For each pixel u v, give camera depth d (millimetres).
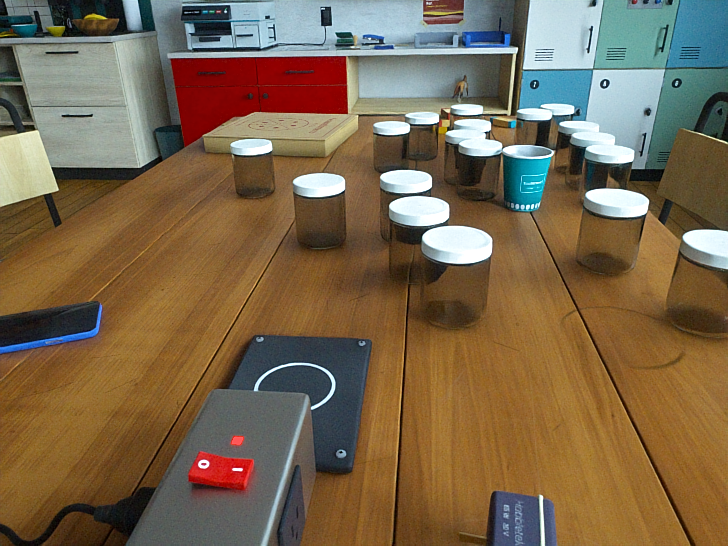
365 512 383
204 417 358
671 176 1389
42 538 354
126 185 1091
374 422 464
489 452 431
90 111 3515
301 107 3401
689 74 3142
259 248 797
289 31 3746
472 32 3497
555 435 446
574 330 584
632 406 475
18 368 545
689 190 1335
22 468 427
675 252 753
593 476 407
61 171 3795
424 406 481
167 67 3935
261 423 351
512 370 524
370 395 496
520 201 901
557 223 859
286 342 560
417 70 3741
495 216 892
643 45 3101
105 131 3563
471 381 511
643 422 457
